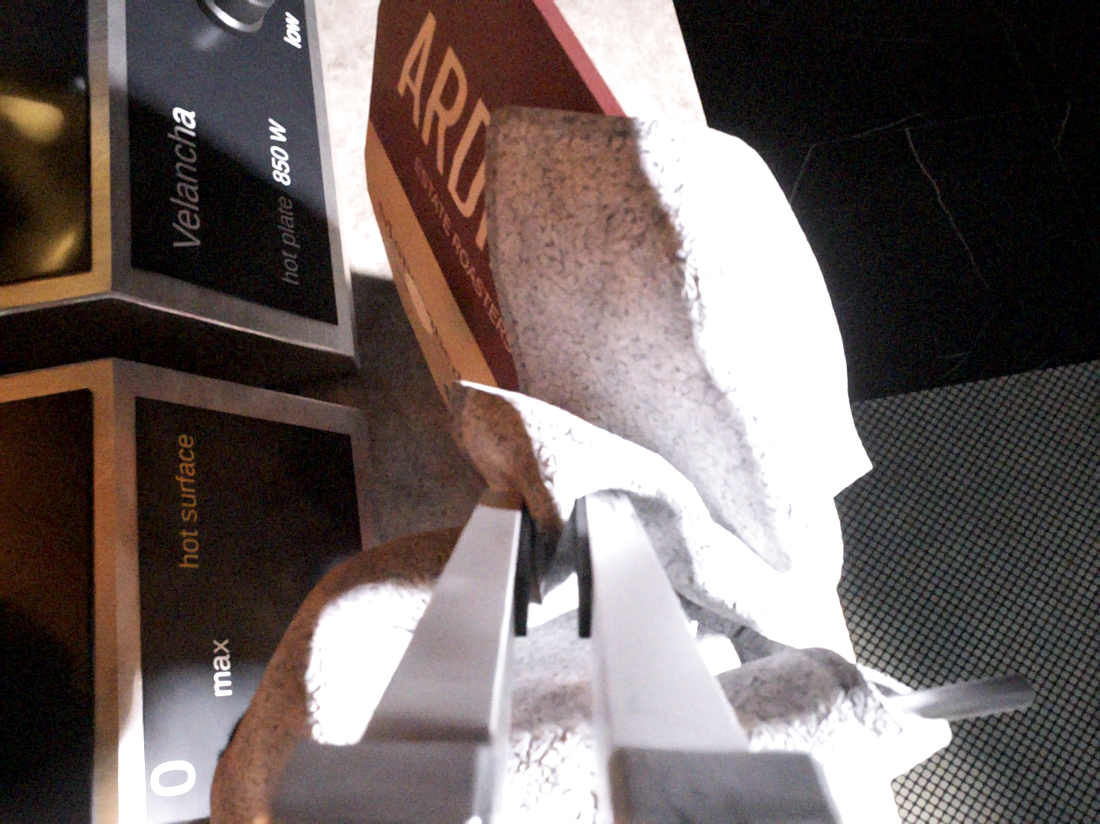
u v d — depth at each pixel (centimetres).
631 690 9.7
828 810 7.3
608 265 16.3
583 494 16.4
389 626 17.1
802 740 14.6
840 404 27.0
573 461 15.3
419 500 45.2
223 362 41.3
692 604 19.7
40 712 29.3
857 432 145.9
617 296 16.5
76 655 29.9
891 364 150.1
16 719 29.3
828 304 21.7
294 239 42.8
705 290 15.3
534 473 15.3
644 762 7.9
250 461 36.6
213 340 39.2
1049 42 169.8
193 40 42.1
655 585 12.4
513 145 17.5
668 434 18.2
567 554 15.6
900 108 166.3
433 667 10.2
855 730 14.4
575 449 15.4
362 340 48.2
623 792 7.6
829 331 22.7
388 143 26.5
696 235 15.0
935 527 140.4
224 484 35.3
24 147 36.5
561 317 18.2
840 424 28.1
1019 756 129.3
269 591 35.2
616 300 16.6
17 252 34.9
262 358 41.6
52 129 36.7
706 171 15.4
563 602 15.9
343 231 46.5
